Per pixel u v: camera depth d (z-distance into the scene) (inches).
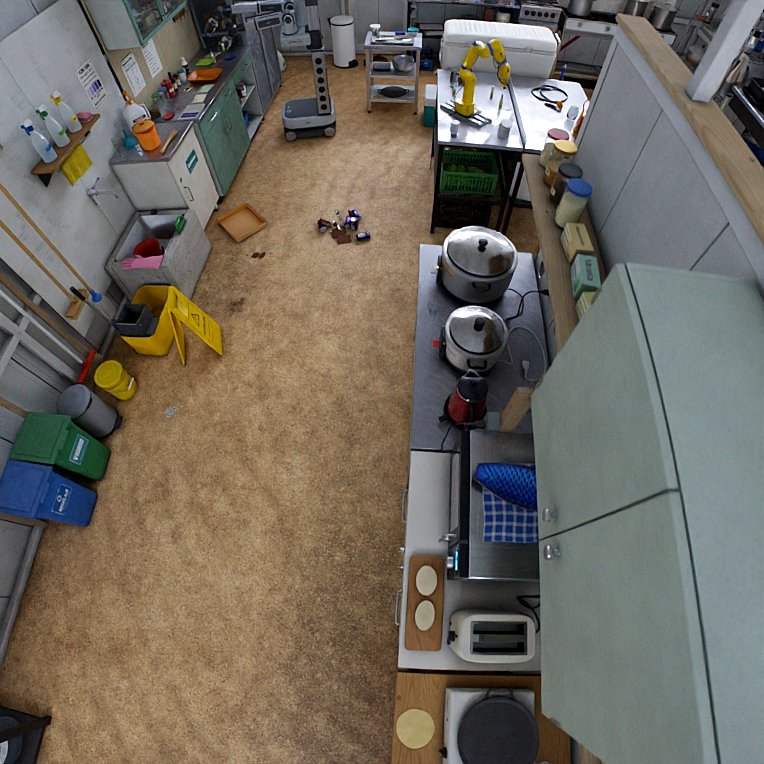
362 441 103.67
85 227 100.22
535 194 59.72
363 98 182.59
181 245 115.33
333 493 97.58
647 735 17.87
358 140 164.43
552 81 126.08
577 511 31.00
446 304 79.98
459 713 46.55
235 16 137.71
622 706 20.54
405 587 56.90
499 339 67.15
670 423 21.40
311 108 159.93
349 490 97.95
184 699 75.39
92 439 93.22
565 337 47.51
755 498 19.25
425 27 184.28
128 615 82.94
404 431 104.88
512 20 181.13
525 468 52.39
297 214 142.17
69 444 84.85
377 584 87.91
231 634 82.17
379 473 99.90
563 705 27.93
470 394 61.51
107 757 69.07
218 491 97.33
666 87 36.43
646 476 22.00
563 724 27.33
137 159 104.93
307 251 133.45
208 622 83.16
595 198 55.98
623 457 24.87
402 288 125.91
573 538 31.08
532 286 82.35
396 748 46.79
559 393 37.37
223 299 124.60
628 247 46.79
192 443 102.99
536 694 49.63
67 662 77.34
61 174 89.07
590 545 27.99
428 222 139.75
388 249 133.57
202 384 110.94
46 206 86.06
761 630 16.22
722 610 16.77
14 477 77.13
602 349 28.98
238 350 115.95
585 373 31.82
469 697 47.45
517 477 52.40
